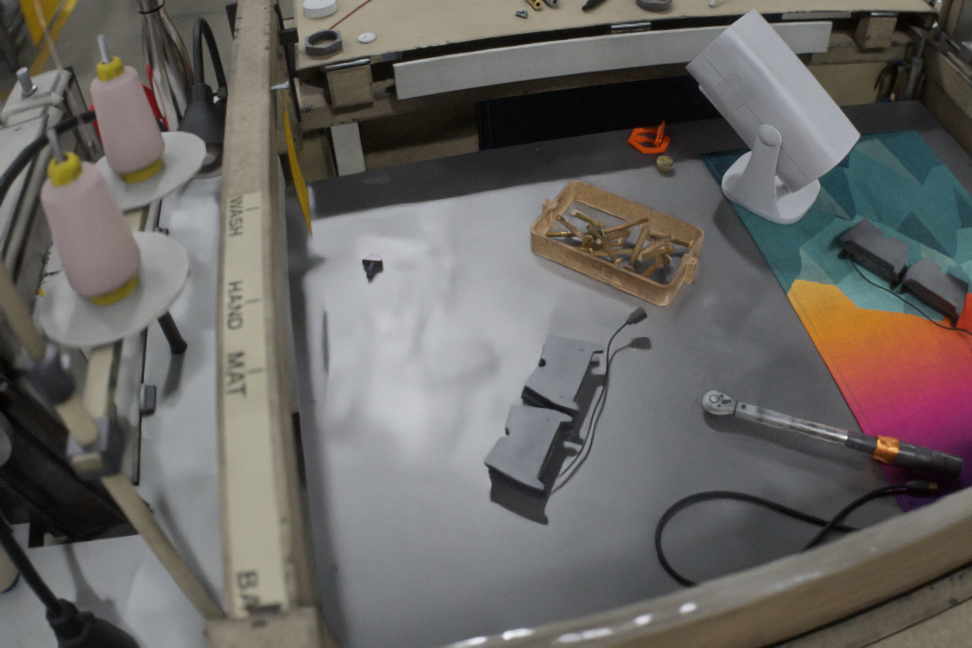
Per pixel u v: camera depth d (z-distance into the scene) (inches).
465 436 32.50
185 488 30.09
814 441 31.60
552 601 27.68
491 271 38.55
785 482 30.41
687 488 30.52
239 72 30.68
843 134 36.43
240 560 16.96
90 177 19.10
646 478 30.91
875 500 29.53
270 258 23.41
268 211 24.81
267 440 19.11
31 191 27.74
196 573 27.63
